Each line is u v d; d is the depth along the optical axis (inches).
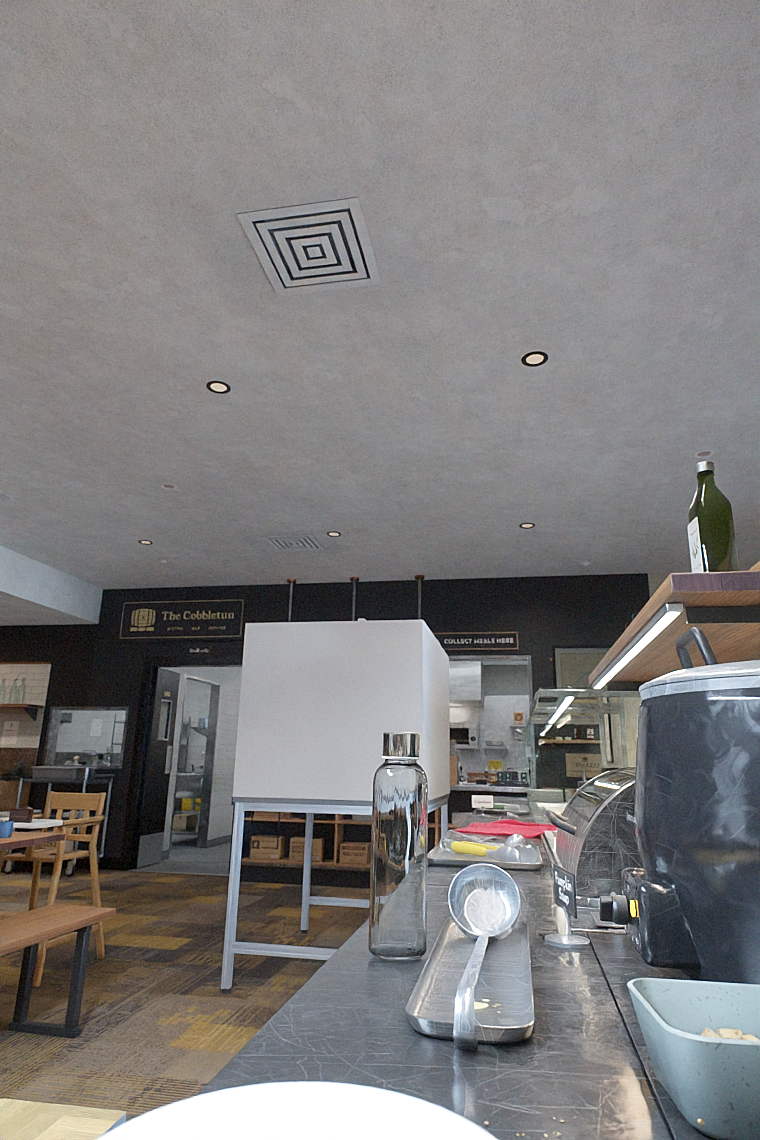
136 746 292.20
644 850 26.87
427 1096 17.09
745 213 96.26
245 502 206.34
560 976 27.07
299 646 149.35
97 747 479.54
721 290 111.47
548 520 215.79
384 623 146.85
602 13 71.52
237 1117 11.40
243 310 118.61
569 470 179.25
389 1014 22.52
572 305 115.54
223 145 87.27
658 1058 17.29
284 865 255.09
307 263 106.65
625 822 39.78
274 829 269.42
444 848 65.98
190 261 107.39
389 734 31.00
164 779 305.73
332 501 203.98
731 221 97.65
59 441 169.44
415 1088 17.49
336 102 81.32
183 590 308.42
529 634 273.55
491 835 81.13
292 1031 20.95
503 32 73.42
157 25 73.60
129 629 307.49
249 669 150.27
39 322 123.44
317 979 25.94
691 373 134.62
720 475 180.52
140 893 231.96
